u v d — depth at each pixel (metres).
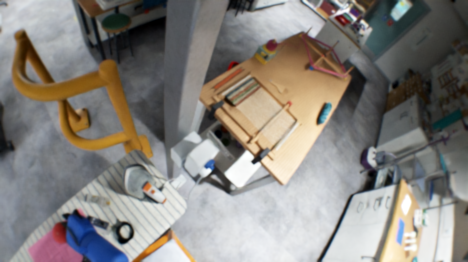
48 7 1.930
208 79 2.180
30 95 0.567
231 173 1.607
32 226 1.026
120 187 0.699
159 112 1.829
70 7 2.048
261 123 1.039
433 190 1.458
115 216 0.647
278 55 1.358
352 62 3.673
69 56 1.749
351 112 2.828
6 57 1.434
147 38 2.184
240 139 0.963
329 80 1.448
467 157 1.201
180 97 0.294
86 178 1.367
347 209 1.985
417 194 1.657
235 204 1.682
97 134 1.546
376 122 3.009
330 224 1.871
